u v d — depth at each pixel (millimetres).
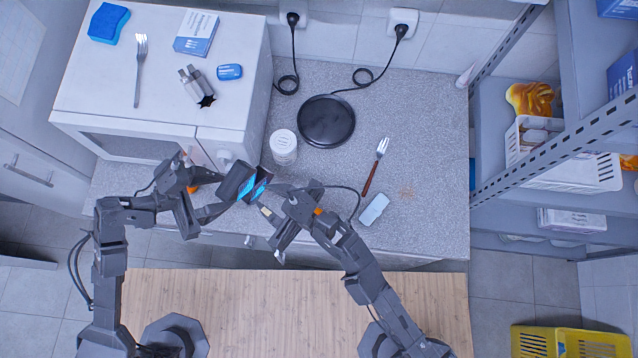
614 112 616
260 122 1051
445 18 1017
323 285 1165
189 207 653
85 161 1103
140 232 1974
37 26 869
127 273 1169
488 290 1908
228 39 936
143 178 1110
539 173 863
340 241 672
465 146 1152
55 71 943
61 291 1883
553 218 1399
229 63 916
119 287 659
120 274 614
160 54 921
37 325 1835
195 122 869
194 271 1173
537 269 1942
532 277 1930
